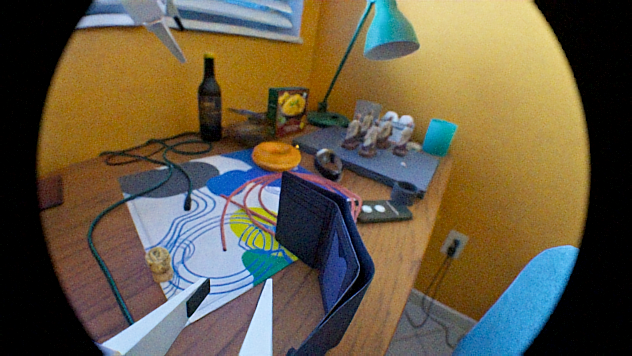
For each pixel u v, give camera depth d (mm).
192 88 620
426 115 830
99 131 468
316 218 261
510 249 794
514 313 191
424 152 747
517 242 774
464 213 856
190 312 122
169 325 102
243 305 237
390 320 243
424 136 856
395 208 422
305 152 610
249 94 795
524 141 683
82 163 412
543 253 190
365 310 251
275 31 928
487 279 872
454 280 953
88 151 461
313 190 255
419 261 327
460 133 786
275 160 467
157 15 301
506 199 760
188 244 292
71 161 436
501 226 793
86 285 214
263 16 762
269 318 105
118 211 322
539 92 620
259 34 708
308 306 247
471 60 700
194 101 640
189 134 600
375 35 579
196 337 200
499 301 230
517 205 745
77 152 441
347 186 485
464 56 708
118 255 258
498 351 183
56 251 235
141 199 351
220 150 549
